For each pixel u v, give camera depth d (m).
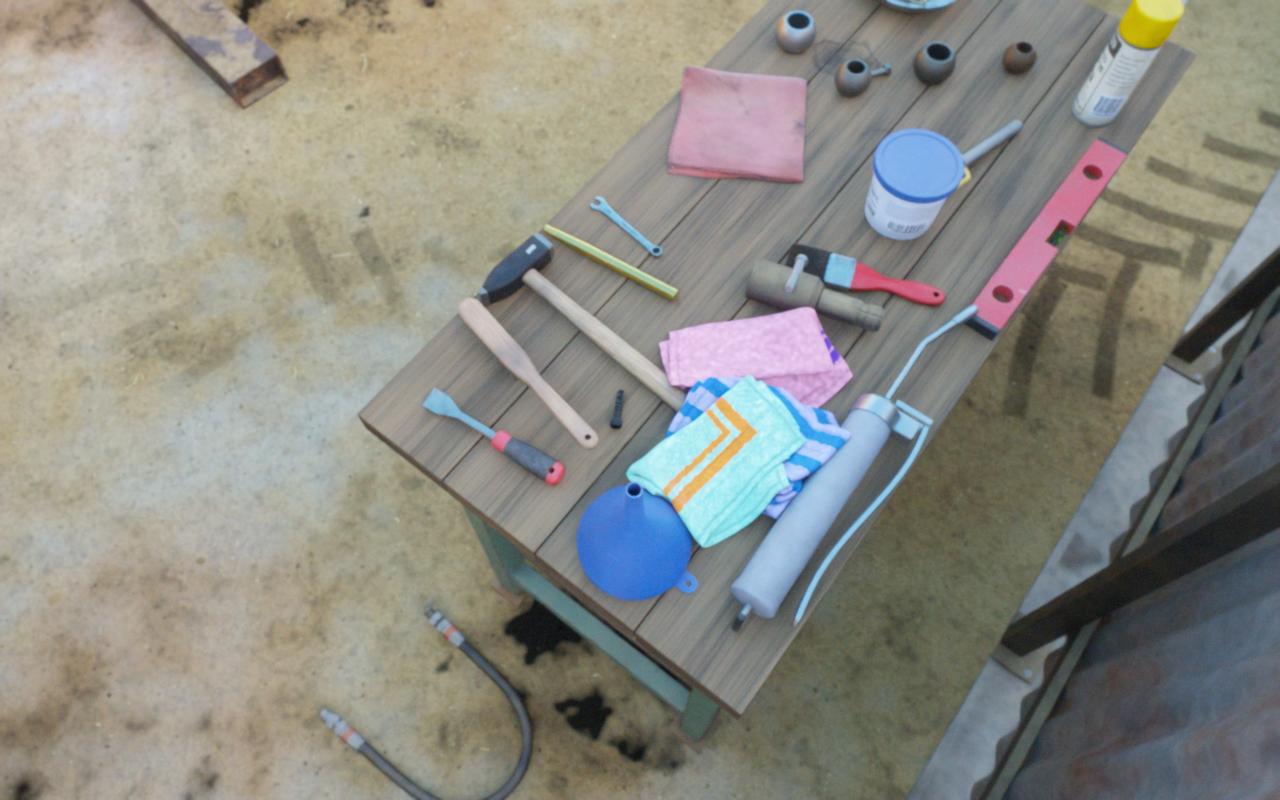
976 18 1.513
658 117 1.425
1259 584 1.180
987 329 1.231
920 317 1.261
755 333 1.212
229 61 2.530
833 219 1.336
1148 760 1.119
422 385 1.222
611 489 1.154
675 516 1.092
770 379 1.195
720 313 1.267
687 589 1.095
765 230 1.328
